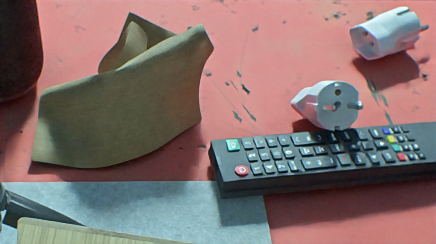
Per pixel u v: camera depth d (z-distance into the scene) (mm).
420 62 565
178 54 455
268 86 538
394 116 520
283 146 465
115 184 461
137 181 464
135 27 462
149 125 469
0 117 505
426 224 452
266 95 531
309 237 442
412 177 469
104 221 440
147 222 441
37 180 466
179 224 441
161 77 459
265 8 608
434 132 483
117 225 439
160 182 464
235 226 441
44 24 581
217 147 461
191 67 468
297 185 453
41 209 385
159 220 442
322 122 468
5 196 367
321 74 550
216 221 443
